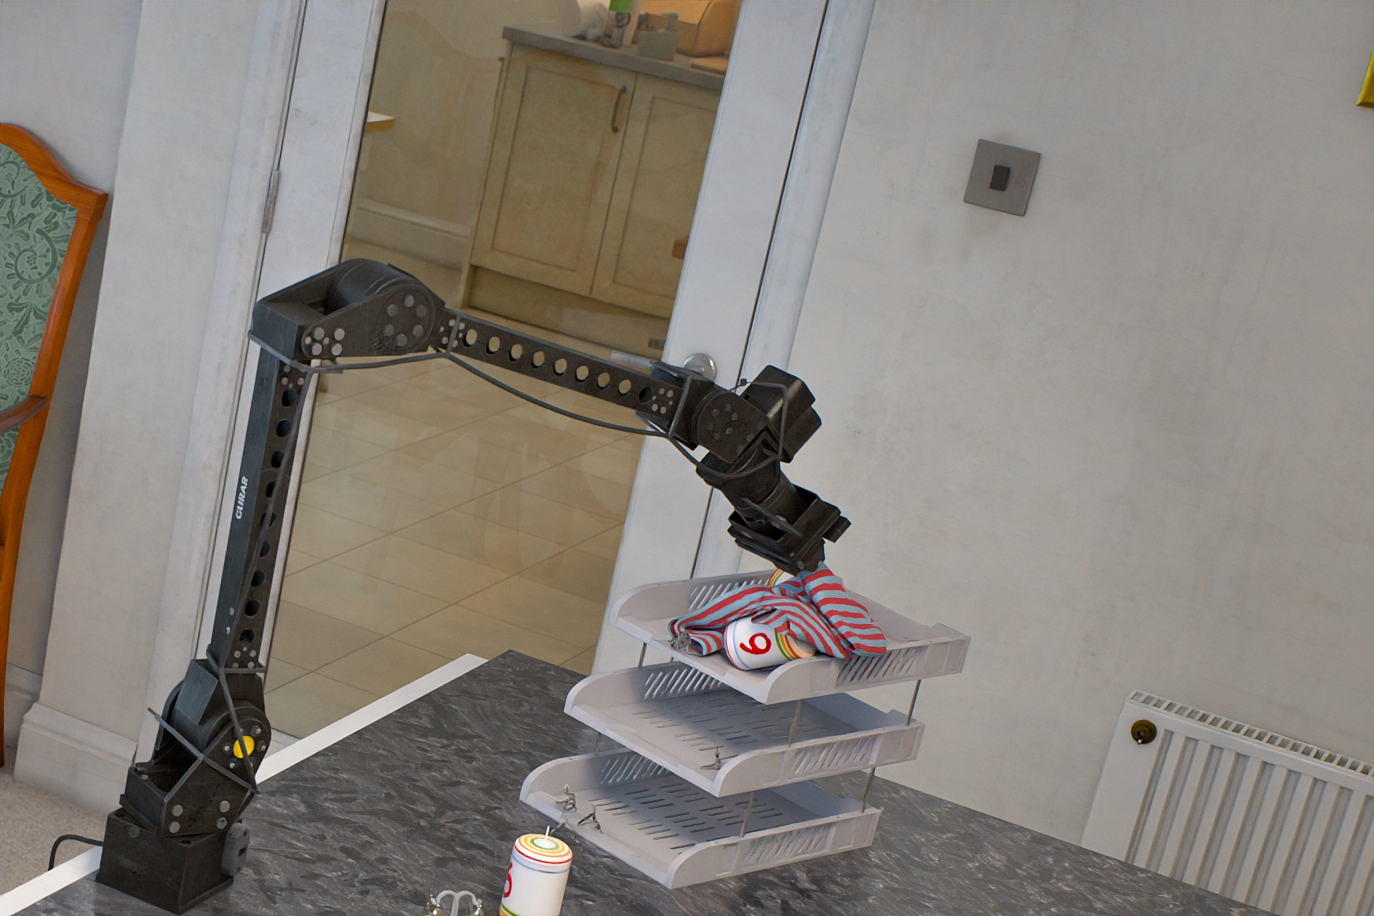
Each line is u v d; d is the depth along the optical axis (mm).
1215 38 3512
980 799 3901
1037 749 3843
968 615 3849
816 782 2980
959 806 2984
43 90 4633
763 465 2585
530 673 3155
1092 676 3780
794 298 3922
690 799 2868
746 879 2700
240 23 4287
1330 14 3438
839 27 3805
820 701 2914
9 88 4666
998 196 3689
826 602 2683
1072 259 3665
